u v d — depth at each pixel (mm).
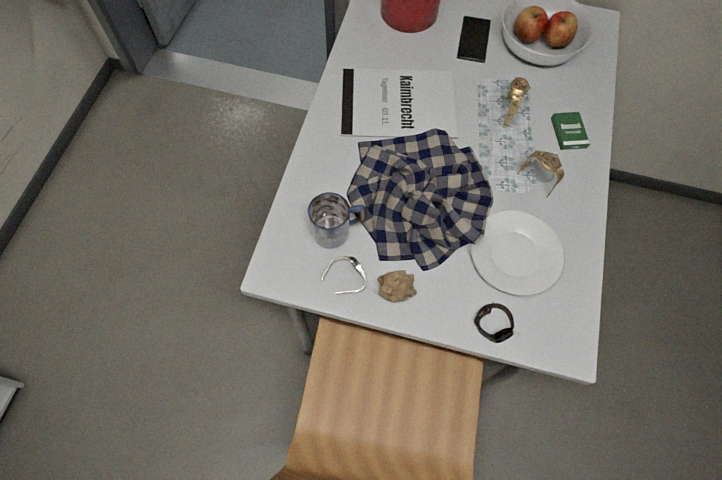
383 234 1033
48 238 1843
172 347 1686
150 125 2059
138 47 2100
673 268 1836
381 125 1170
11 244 1831
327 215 1065
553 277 1009
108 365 1658
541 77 1247
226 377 1649
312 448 1129
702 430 1606
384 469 1106
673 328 1743
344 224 966
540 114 1199
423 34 1300
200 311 1739
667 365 1689
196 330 1711
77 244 1835
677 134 1701
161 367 1658
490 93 1220
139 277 1786
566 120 1168
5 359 1661
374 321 983
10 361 1658
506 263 1033
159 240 1847
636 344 1717
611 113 1204
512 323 954
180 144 2023
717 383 1668
